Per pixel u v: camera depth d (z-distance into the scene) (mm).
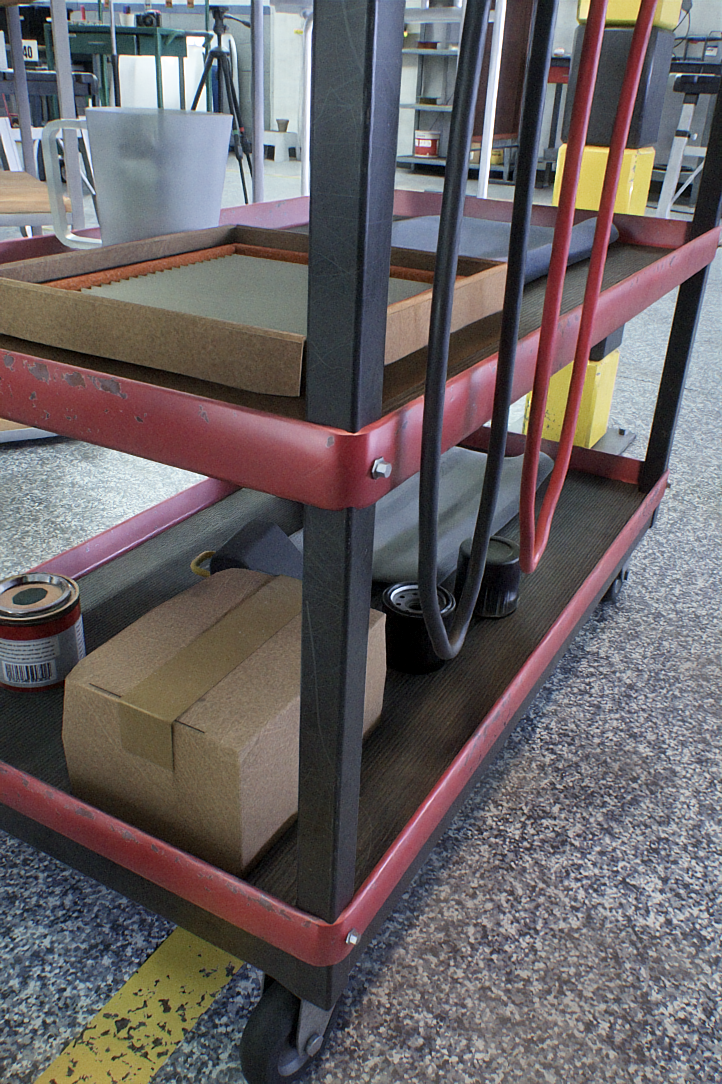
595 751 1110
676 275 1004
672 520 1712
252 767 640
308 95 2905
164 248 770
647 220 1230
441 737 827
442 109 7050
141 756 671
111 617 980
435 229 1213
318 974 625
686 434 2141
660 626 1374
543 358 597
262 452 470
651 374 2573
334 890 585
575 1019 791
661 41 1641
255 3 2156
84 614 983
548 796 1036
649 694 1219
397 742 818
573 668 1265
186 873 647
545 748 1110
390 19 376
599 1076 747
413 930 866
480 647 961
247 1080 690
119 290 661
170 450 500
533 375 650
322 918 599
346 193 399
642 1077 748
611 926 880
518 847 965
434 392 460
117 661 704
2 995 787
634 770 1082
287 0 2830
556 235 565
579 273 1037
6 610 817
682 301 1219
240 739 633
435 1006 796
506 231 1222
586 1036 777
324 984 626
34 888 889
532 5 6383
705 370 2635
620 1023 790
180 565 1088
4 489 1699
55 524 1582
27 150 2070
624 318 845
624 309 836
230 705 661
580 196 1768
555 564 1133
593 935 870
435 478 483
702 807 1032
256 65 2215
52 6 1573
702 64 5875
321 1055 752
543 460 1352
